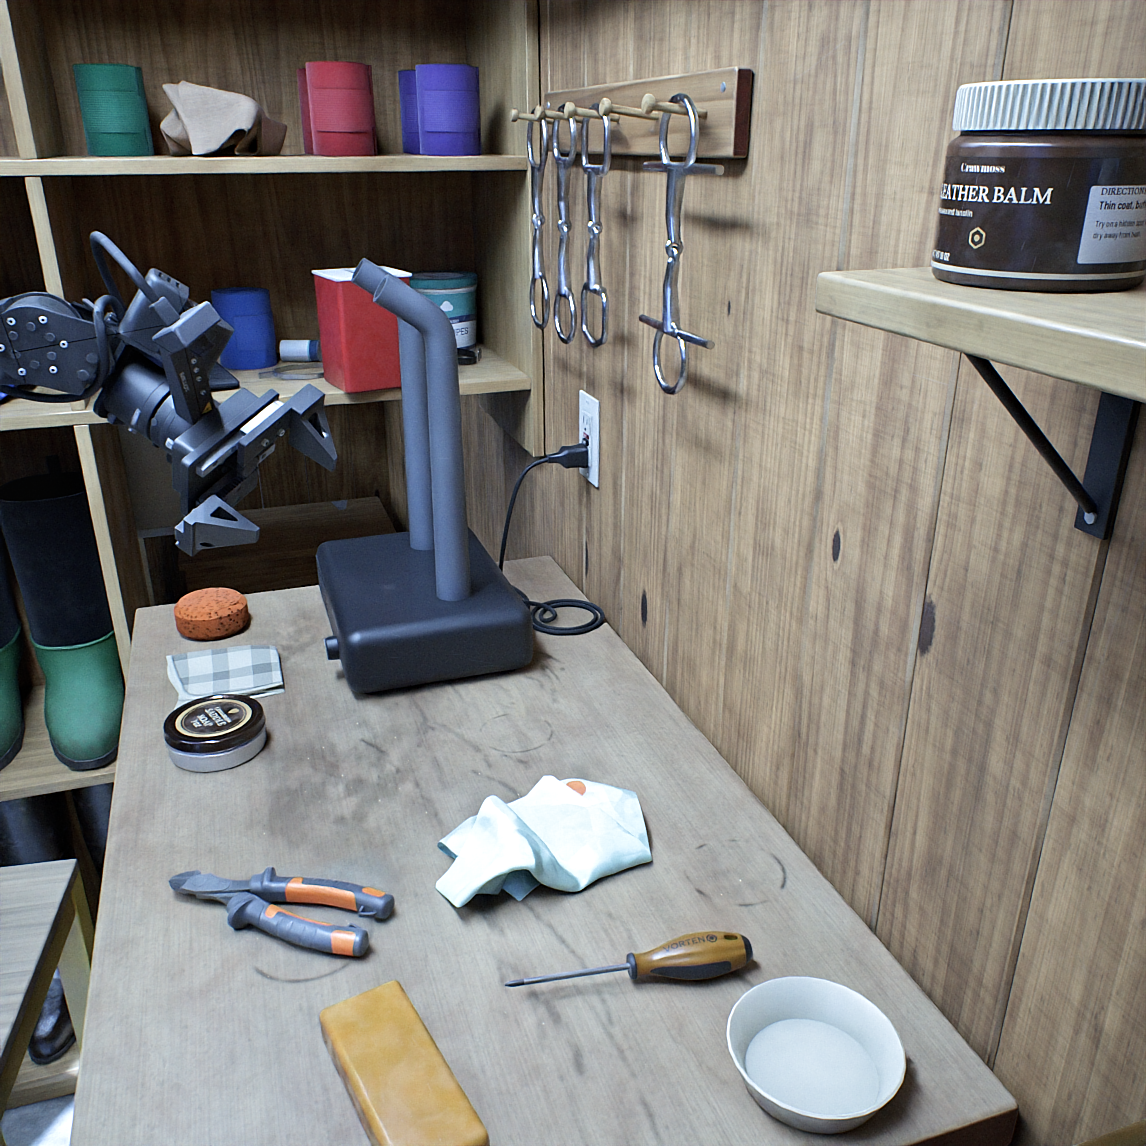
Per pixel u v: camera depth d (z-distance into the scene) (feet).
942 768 2.366
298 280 5.401
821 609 2.779
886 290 1.487
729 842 3.006
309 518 9.829
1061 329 1.186
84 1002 3.753
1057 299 1.360
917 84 2.141
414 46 5.162
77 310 2.695
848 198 2.433
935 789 2.402
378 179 5.341
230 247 5.236
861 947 2.615
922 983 2.557
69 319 2.486
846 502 2.597
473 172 5.433
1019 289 1.425
